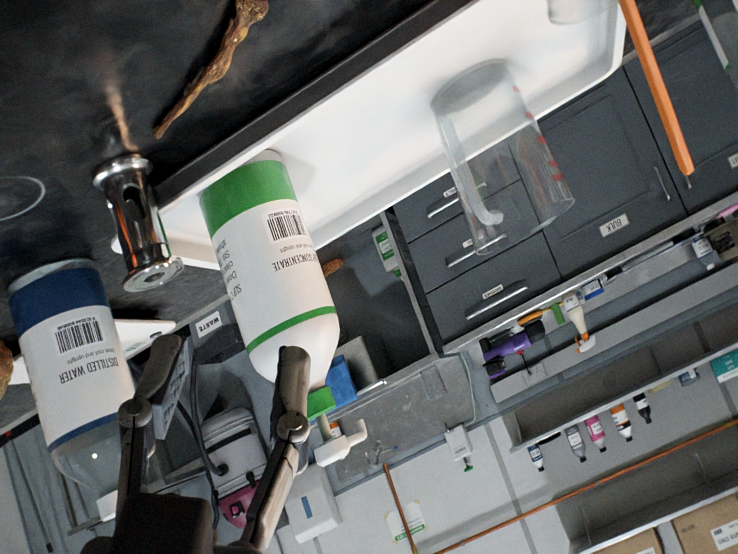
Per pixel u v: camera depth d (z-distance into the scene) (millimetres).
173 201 619
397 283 4132
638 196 3128
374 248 4185
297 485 4141
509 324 3491
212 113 576
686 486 3620
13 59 418
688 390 3638
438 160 903
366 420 4139
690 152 3074
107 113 510
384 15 560
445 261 3379
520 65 769
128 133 546
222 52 489
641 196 3123
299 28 523
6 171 518
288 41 532
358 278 4206
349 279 4223
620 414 3567
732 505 3315
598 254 3169
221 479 4020
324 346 641
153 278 586
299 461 252
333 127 695
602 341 3734
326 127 688
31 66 430
